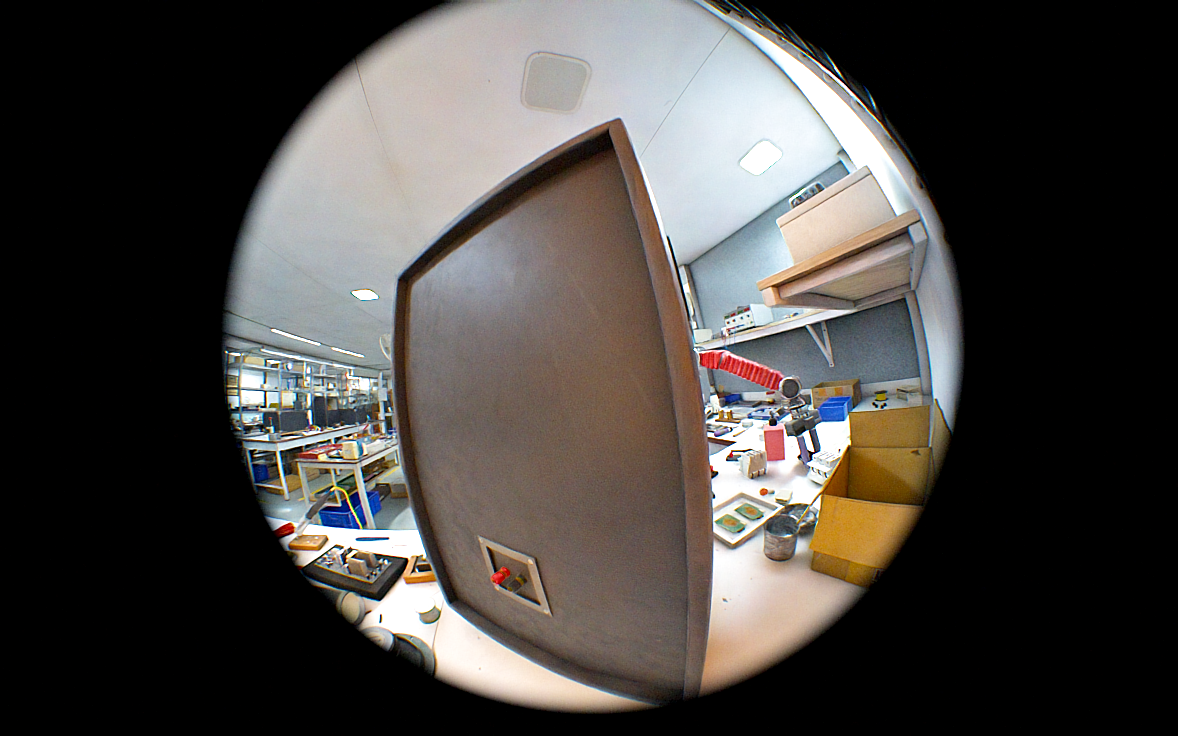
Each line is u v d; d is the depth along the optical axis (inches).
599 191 6.81
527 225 8.06
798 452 26.23
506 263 8.33
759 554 12.16
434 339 10.34
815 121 24.04
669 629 4.37
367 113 16.92
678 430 4.60
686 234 69.51
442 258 10.79
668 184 46.93
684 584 4.55
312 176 20.43
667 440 5.36
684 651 3.92
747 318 55.30
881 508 5.69
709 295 84.35
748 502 19.53
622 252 6.29
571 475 6.42
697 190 49.00
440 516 9.75
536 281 7.57
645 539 5.26
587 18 13.53
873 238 8.12
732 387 76.89
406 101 18.34
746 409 55.47
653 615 4.70
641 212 5.30
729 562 12.55
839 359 41.92
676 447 5.25
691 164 40.68
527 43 15.95
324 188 24.18
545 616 6.40
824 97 9.16
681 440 4.53
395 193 33.91
